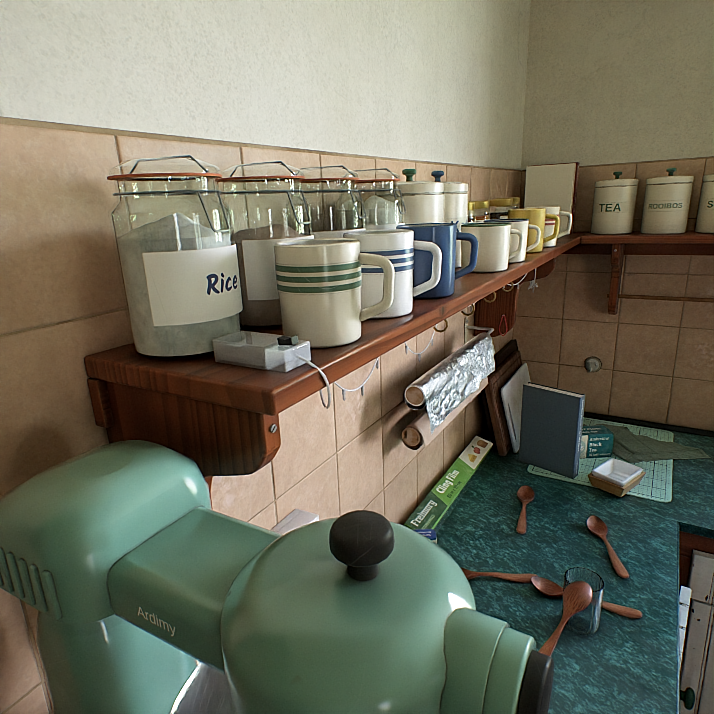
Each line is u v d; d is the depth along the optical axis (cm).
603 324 178.4
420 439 110.2
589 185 169.3
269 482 77.6
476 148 138.5
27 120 44.0
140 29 51.9
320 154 79.1
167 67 55.0
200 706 34.7
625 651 93.1
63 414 49.3
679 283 164.2
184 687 33.4
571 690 86.2
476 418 167.1
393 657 23.2
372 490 107.9
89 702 38.8
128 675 39.1
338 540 25.7
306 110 75.4
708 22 145.1
